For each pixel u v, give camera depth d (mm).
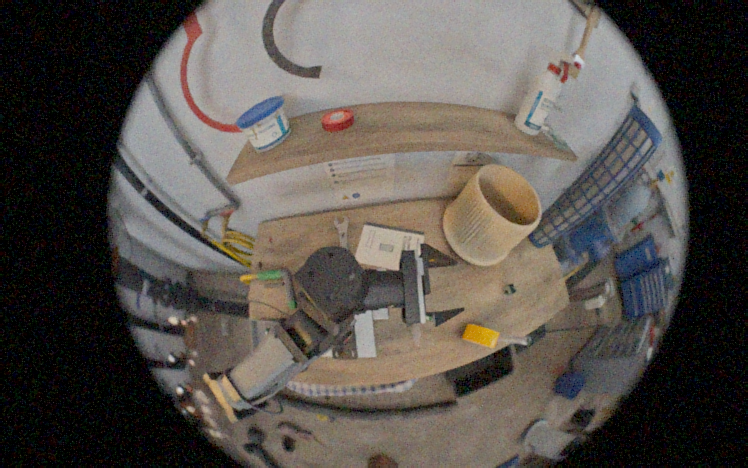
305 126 275
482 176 481
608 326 729
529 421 505
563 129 410
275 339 147
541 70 236
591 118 334
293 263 513
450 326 440
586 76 192
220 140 263
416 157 496
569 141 464
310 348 152
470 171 586
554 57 148
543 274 517
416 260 228
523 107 277
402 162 505
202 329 768
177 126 148
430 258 245
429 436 595
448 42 215
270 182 449
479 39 201
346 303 138
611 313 910
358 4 132
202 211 434
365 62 242
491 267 536
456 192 694
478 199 382
